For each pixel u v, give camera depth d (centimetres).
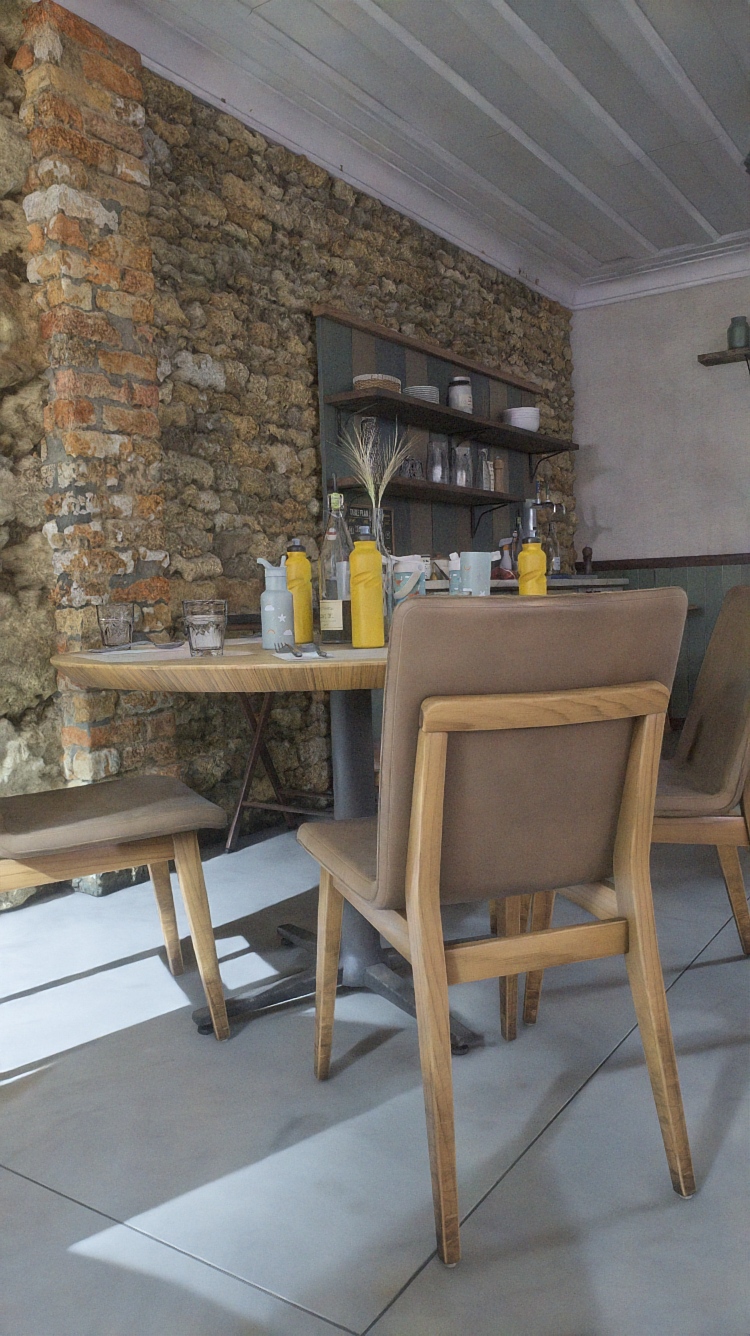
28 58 273.2
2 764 273.3
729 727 191.9
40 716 287.3
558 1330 112.7
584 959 137.8
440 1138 124.7
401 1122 158.5
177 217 323.7
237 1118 161.4
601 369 591.7
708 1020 191.8
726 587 561.1
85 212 279.4
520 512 528.4
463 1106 162.7
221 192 341.7
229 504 345.4
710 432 559.6
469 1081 171.0
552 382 577.7
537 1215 133.6
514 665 124.3
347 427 394.5
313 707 389.7
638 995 139.4
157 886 218.4
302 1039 189.7
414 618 118.8
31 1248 130.4
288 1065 179.2
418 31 324.3
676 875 289.1
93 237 282.6
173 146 324.1
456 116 380.2
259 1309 117.7
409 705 122.9
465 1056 180.3
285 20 315.6
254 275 357.5
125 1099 168.9
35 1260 127.9
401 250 436.4
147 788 206.4
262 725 345.6
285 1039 189.9
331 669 147.8
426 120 385.2
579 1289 119.2
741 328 532.6
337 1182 142.8
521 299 536.2
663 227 508.3
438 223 461.9
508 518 516.0
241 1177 144.8
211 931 187.7
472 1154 148.7
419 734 123.5
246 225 352.5
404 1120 159.0
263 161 361.2
